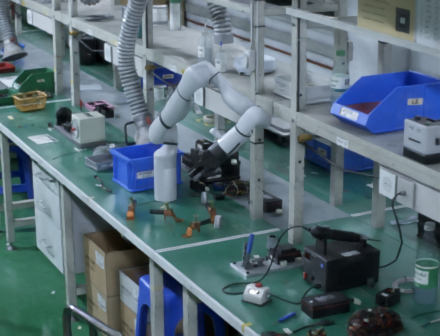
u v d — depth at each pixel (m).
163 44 5.031
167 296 4.260
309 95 3.877
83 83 6.558
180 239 4.006
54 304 5.346
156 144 4.740
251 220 4.201
